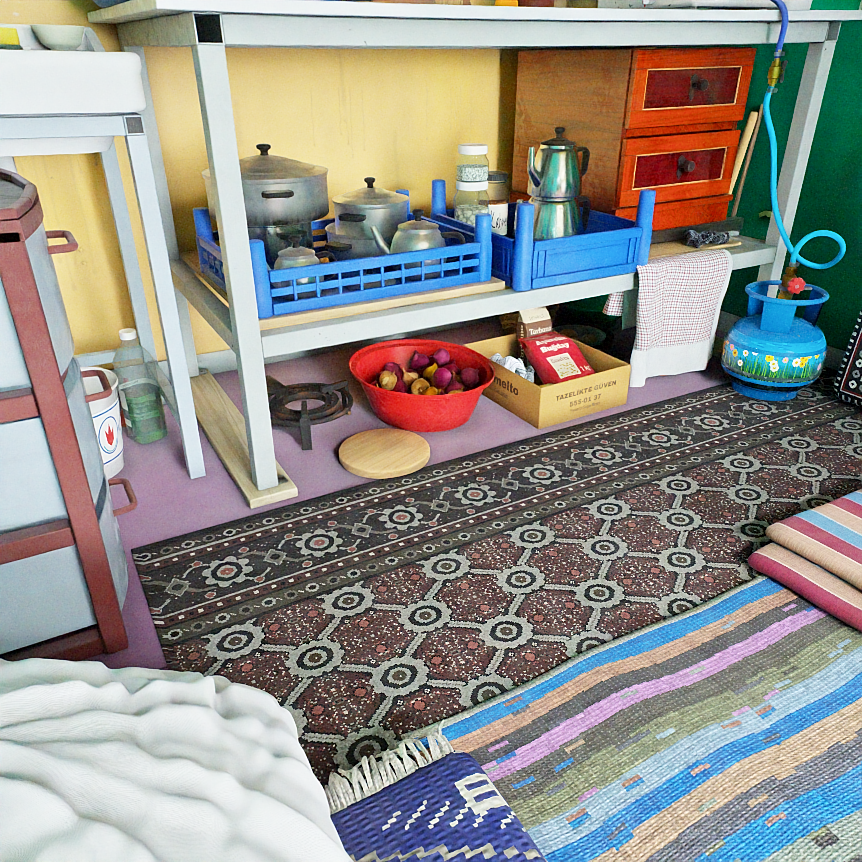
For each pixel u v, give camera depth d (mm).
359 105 1903
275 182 1393
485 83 2051
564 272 1567
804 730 928
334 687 992
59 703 606
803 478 1480
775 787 857
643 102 1672
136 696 649
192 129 1736
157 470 1525
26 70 1091
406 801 762
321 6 1105
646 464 1531
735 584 1185
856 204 1853
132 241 1629
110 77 1143
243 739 651
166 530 1332
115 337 1839
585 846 792
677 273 1720
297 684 998
